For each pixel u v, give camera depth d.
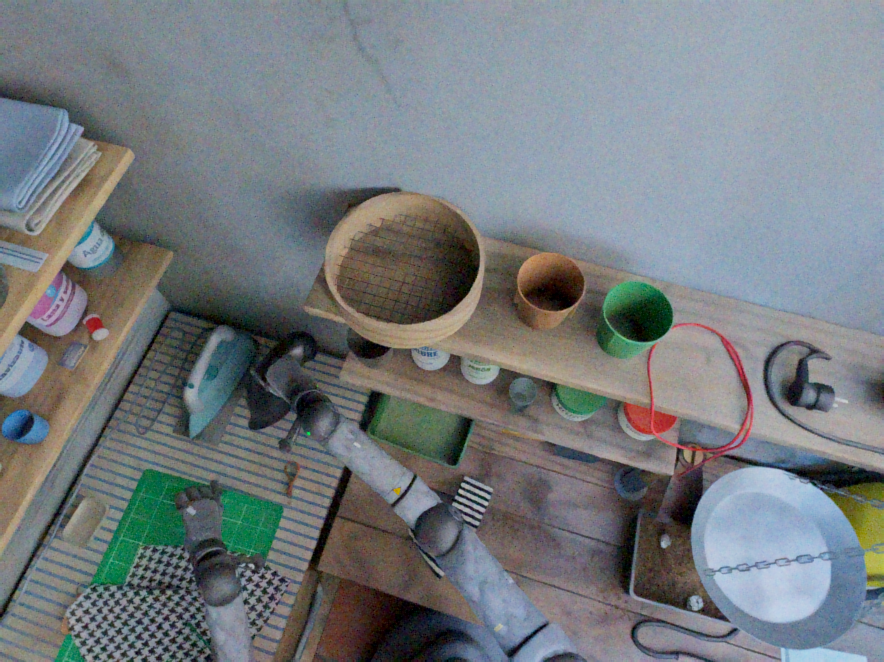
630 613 1.241
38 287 0.744
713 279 0.752
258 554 1.127
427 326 0.693
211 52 0.652
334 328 1.354
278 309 1.351
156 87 0.738
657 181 0.626
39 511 1.288
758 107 0.510
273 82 0.665
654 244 0.724
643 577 1.239
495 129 0.628
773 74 0.478
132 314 1.079
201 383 1.348
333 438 1.023
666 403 0.713
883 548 0.975
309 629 1.711
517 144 0.638
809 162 0.546
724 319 0.760
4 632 1.213
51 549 1.282
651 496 1.343
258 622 1.217
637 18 0.470
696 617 1.238
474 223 0.800
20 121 0.770
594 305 0.770
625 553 1.292
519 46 0.526
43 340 1.058
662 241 0.714
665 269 0.764
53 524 1.305
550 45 0.516
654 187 0.635
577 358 0.738
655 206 0.662
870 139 0.505
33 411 1.001
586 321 0.760
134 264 1.124
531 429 0.994
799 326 0.756
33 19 0.691
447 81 0.588
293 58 0.623
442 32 0.537
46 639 1.208
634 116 0.558
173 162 0.893
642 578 1.238
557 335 0.752
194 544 1.079
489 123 0.623
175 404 1.420
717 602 0.889
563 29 0.498
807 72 0.468
